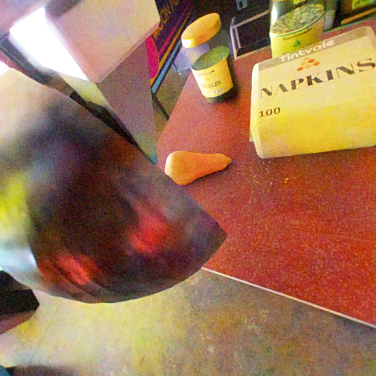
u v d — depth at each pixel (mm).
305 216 256
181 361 996
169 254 60
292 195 277
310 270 225
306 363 807
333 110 225
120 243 52
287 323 892
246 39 2119
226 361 919
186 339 1034
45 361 1336
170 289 1208
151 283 66
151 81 1430
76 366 1224
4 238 51
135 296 71
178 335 1060
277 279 234
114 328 1239
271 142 282
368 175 248
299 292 219
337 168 269
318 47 285
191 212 58
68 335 1359
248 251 265
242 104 421
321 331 834
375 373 720
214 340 979
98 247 51
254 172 323
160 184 53
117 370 1108
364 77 227
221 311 1029
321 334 829
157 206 53
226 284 1084
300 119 241
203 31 338
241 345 924
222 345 955
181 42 1727
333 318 838
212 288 1105
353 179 253
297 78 272
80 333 1326
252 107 287
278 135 267
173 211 55
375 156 256
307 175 282
